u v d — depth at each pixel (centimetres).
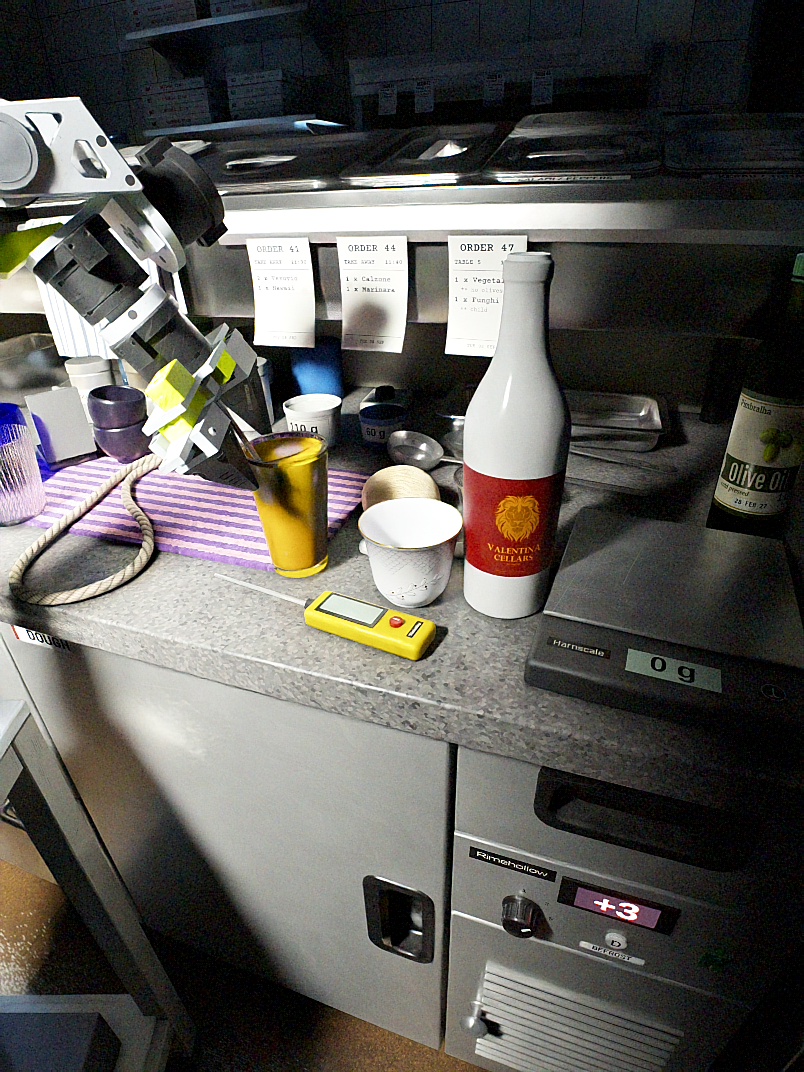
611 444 80.8
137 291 42.5
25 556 60.3
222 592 55.7
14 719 51.7
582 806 49.2
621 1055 65.0
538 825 49.7
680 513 65.9
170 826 74.6
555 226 56.1
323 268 67.4
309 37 249.8
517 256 38.5
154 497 72.7
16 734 52.0
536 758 42.2
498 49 219.5
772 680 39.5
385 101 240.6
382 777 53.7
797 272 48.4
